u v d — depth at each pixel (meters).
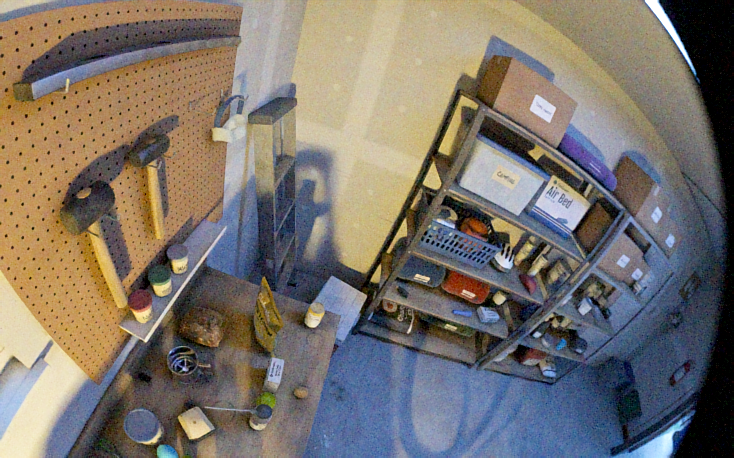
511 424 1.658
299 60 1.485
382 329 2.149
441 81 1.301
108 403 0.711
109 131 0.462
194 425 0.749
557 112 0.831
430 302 1.858
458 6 0.987
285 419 0.863
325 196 2.035
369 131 1.642
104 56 0.308
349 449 1.526
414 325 2.221
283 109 1.254
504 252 1.527
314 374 1.004
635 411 1.200
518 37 0.943
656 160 0.755
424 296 1.890
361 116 1.599
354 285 2.500
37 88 0.222
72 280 0.486
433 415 1.739
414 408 1.777
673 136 0.442
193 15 0.520
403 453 1.517
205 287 1.201
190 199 0.916
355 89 1.504
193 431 0.734
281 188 1.776
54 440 0.477
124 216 0.608
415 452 1.522
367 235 2.131
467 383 1.958
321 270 2.506
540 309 1.453
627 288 1.082
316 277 2.565
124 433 0.704
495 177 1.183
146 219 0.705
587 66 0.799
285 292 2.386
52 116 0.319
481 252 1.605
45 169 0.346
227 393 0.896
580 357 1.611
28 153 0.301
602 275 1.105
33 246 0.364
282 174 1.477
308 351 1.071
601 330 1.323
